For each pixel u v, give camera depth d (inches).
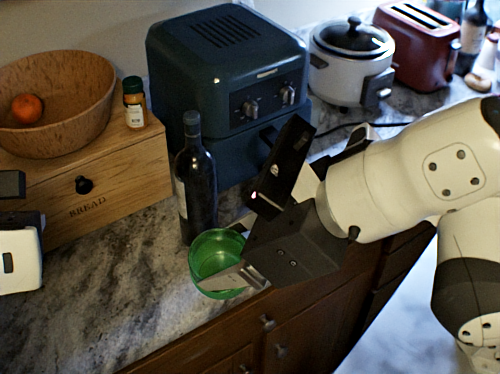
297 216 19.39
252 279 21.19
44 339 33.40
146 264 38.46
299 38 40.07
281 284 21.18
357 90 51.01
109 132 38.17
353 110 53.48
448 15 57.58
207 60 36.77
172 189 44.47
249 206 18.20
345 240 20.04
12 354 32.39
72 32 43.46
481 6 53.69
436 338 34.76
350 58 48.78
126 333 34.04
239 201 43.47
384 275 53.21
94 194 38.44
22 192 20.69
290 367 54.01
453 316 15.51
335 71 50.12
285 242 19.17
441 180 15.37
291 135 19.91
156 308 35.60
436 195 15.74
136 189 40.79
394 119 52.45
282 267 20.32
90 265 38.26
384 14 55.18
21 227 19.22
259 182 18.31
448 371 32.80
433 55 52.33
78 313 35.08
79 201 37.94
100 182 38.10
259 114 39.78
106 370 32.34
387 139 17.72
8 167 35.22
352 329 60.67
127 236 40.47
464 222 16.64
